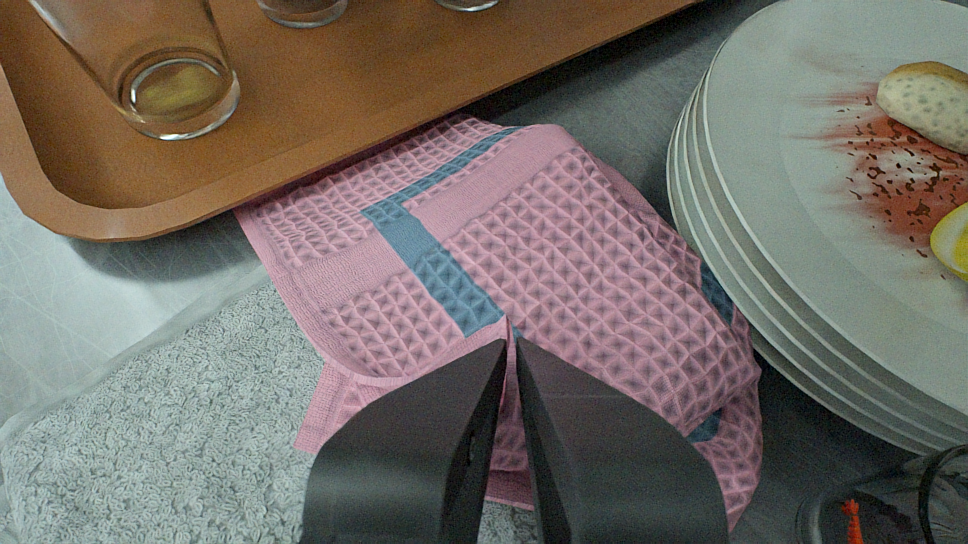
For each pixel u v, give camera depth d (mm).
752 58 214
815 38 227
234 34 260
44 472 138
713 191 186
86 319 188
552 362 117
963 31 235
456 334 165
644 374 151
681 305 163
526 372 119
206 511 134
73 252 200
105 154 219
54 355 181
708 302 166
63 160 207
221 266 202
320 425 146
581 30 257
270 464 141
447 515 71
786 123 205
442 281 173
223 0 271
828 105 213
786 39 223
